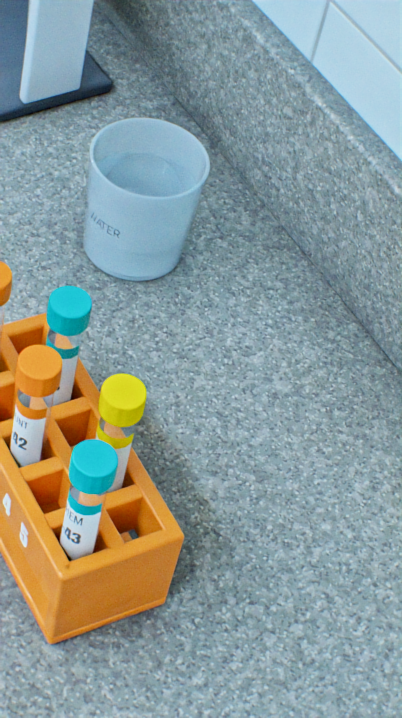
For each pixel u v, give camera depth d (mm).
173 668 677
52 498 684
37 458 669
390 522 754
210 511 739
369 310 828
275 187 873
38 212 855
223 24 865
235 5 854
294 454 772
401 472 777
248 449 769
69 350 667
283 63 826
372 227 801
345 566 731
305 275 859
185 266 847
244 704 671
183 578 711
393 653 702
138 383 630
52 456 678
